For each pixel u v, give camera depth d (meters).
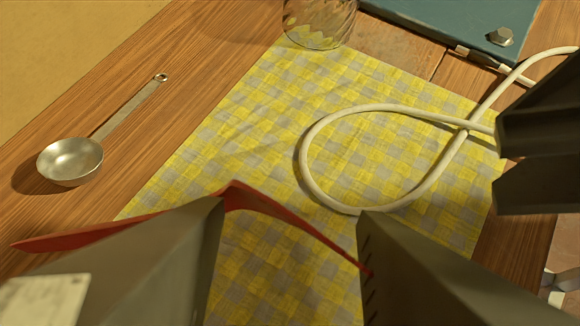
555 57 0.408
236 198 0.123
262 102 0.359
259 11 0.423
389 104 0.355
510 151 0.095
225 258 0.286
